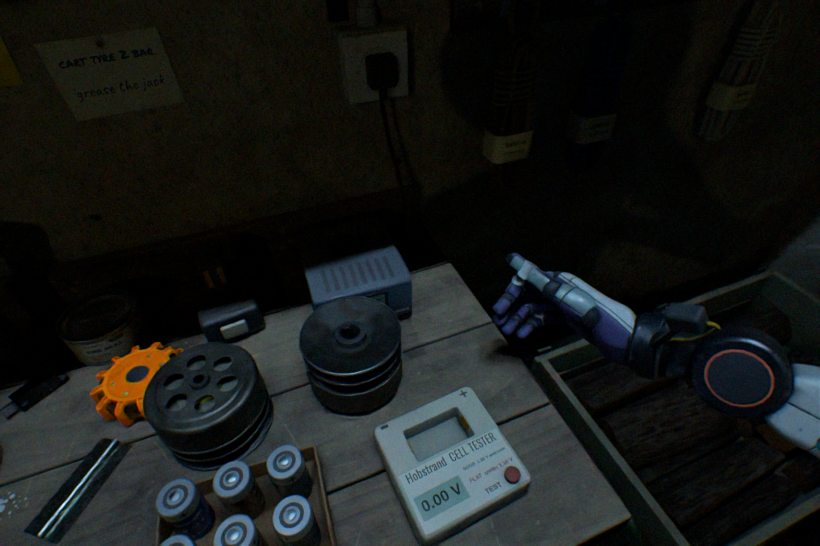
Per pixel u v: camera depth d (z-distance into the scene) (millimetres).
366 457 488
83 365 586
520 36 615
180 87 558
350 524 438
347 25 578
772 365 359
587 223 1030
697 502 874
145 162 596
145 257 653
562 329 1285
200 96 573
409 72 656
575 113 741
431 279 696
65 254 630
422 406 498
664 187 1058
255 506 431
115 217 624
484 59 688
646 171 997
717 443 1036
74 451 498
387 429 478
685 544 786
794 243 1408
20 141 531
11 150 533
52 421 526
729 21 826
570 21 704
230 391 460
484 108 741
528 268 491
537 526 434
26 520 446
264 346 604
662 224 1150
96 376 537
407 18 609
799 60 965
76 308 595
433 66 664
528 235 977
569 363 1160
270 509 447
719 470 934
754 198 1246
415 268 716
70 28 486
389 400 540
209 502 453
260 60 573
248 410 463
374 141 702
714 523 922
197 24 526
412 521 420
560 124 822
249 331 613
